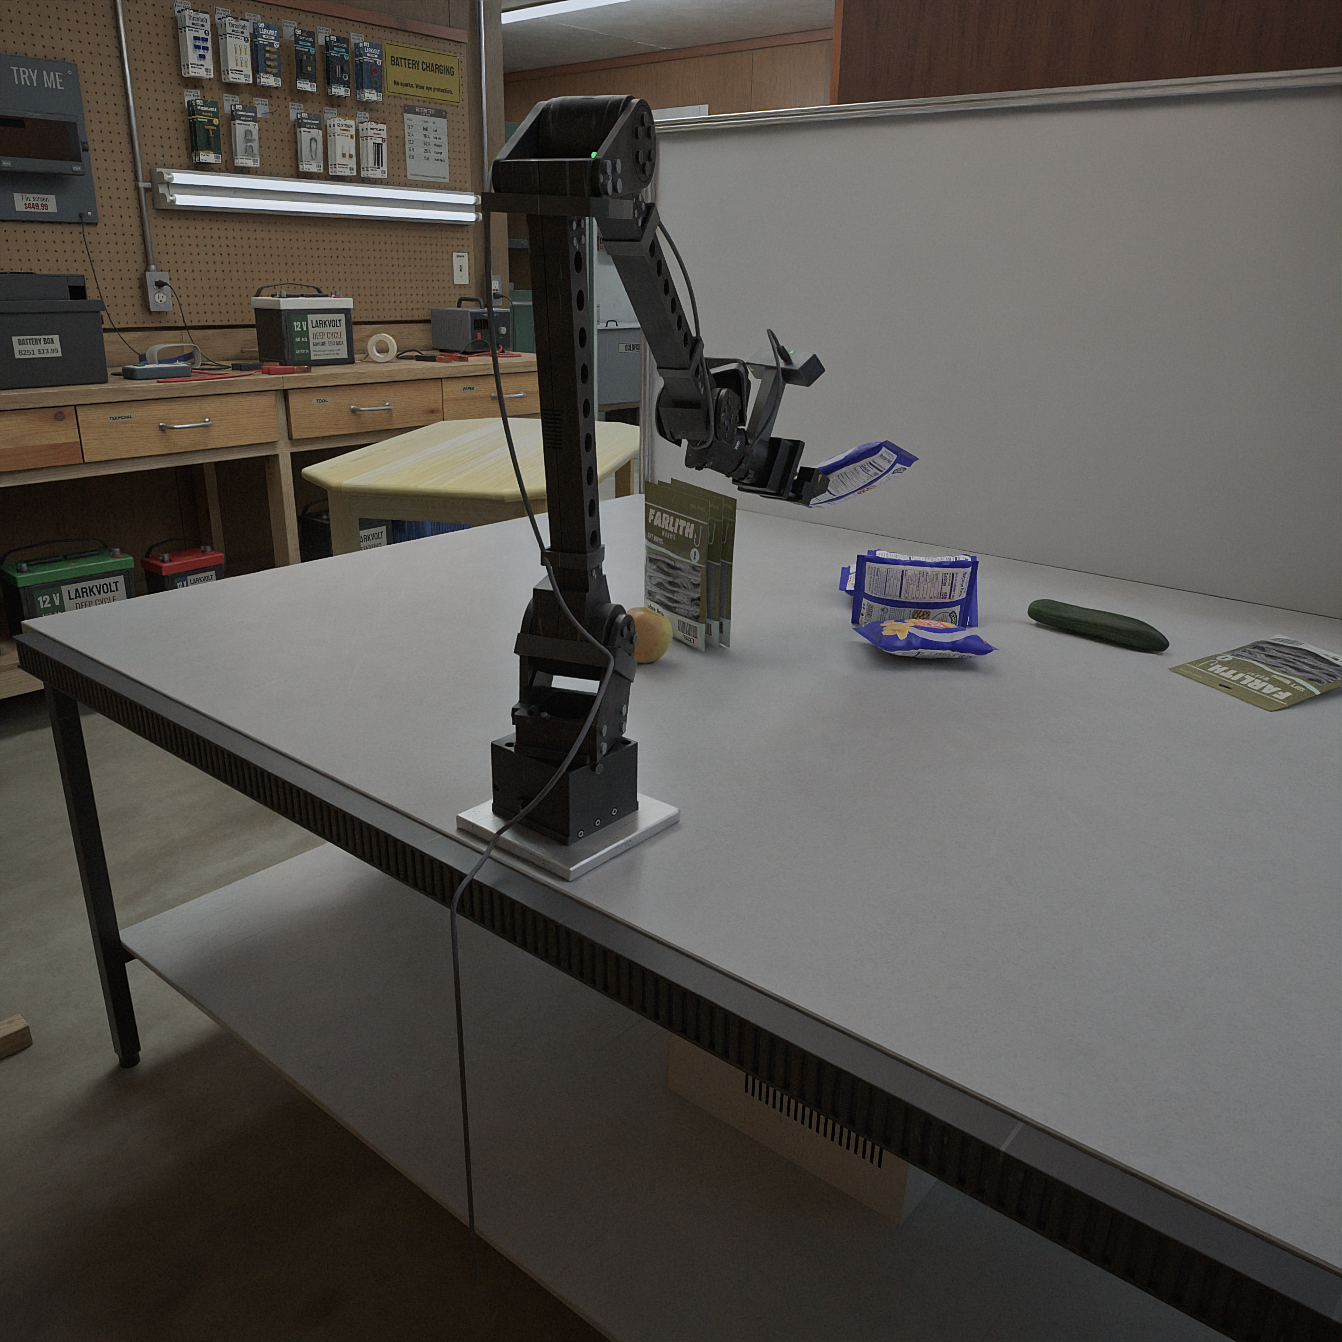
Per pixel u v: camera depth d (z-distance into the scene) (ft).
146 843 7.887
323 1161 5.120
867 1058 2.279
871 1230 3.906
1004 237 5.888
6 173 9.791
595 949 2.688
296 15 11.486
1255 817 3.321
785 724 3.937
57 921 6.929
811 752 3.711
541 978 5.266
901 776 3.547
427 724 3.870
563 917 2.754
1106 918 2.779
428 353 13.332
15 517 10.672
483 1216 3.930
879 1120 2.223
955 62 6.023
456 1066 4.671
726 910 2.782
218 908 5.773
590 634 2.991
